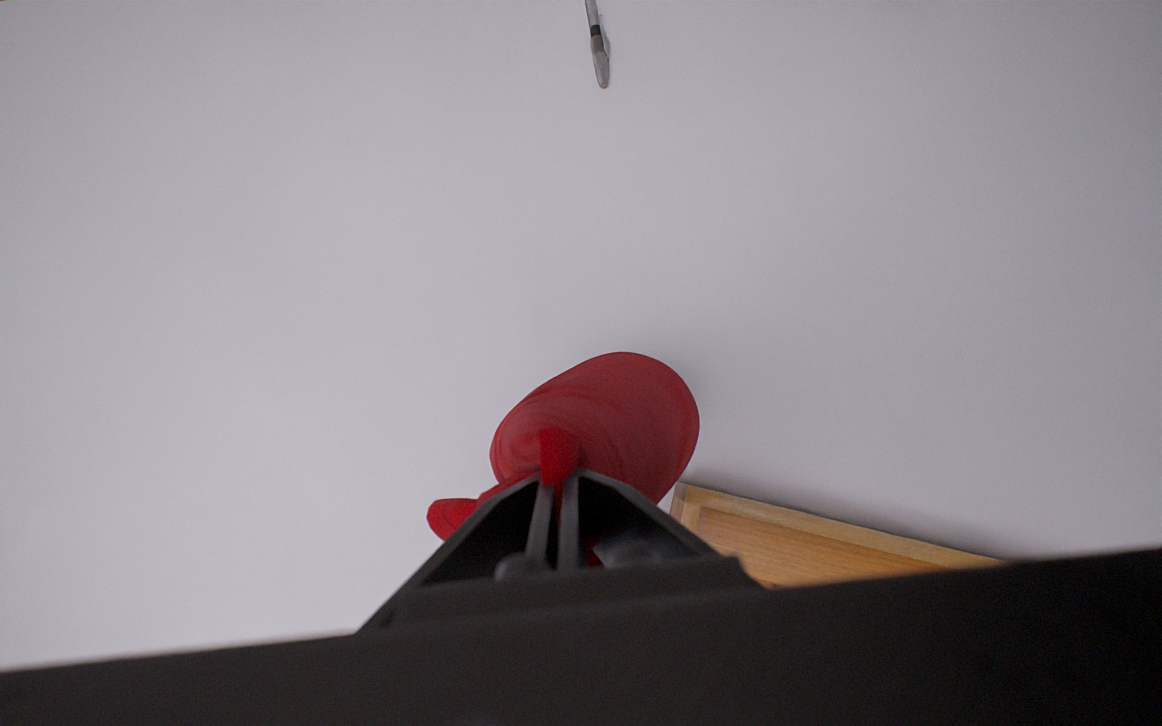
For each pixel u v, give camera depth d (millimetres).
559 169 399
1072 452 354
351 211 402
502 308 386
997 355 365
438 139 407
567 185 397
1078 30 397
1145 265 369
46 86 429
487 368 380
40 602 370
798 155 392
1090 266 371
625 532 88
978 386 363
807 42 405
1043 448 355
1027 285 371
